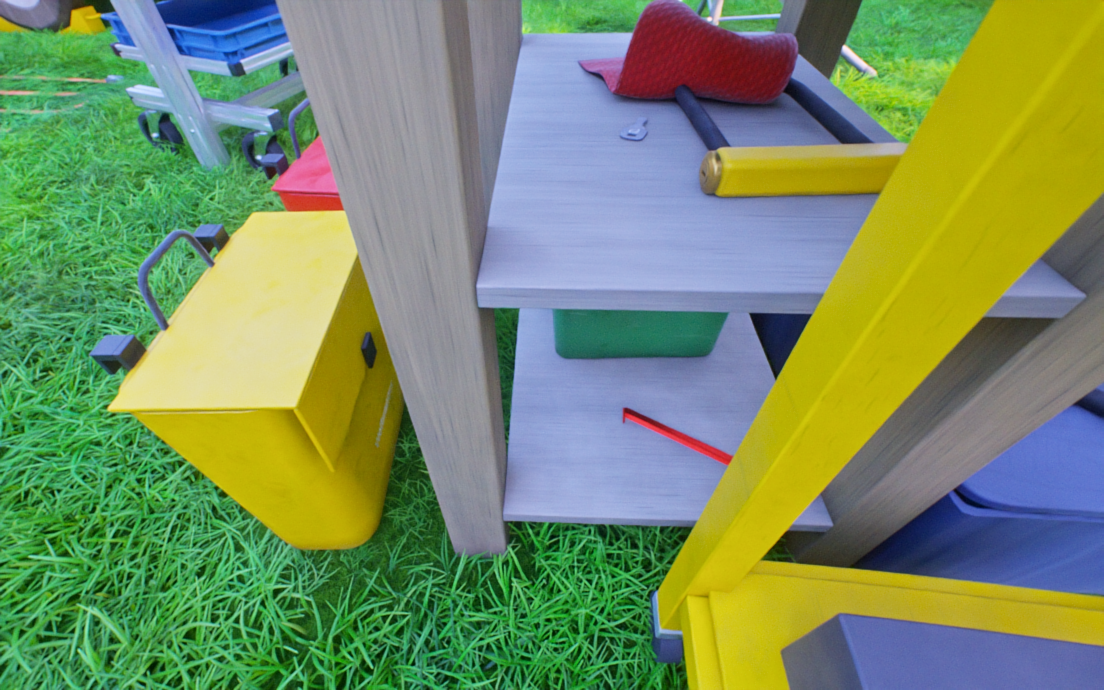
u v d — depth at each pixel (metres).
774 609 0.384
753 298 0.293
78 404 0.798
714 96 0.478
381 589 0.592
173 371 0.418
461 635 0.540
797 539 0.584
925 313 0.173
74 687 0.510
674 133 0.448
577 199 0.367
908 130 1.447
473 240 0.286
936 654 0.278
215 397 0.397
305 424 0.408
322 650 0.552
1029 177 0.136
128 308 0.938
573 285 0.296
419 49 0.205
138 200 1.221
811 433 0.230
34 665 0.552
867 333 0.182
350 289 0.512
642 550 0.583
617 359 0.681
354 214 0.265
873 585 0.396
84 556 0.628
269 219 0.587
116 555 0.610
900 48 2.014
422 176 0.247
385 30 0.200
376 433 0.640
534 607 0.569
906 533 0.524
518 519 0.535
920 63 1.840
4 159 1.374
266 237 0.560
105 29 2.355
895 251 0.168
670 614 0.451
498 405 0.456
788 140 0.434
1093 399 0.507
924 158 0.157
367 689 0.521
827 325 0.208
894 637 0.283
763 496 0.277
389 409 0.705
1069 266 0.291
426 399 0.383
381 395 0.662
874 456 0.451
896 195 0.169
